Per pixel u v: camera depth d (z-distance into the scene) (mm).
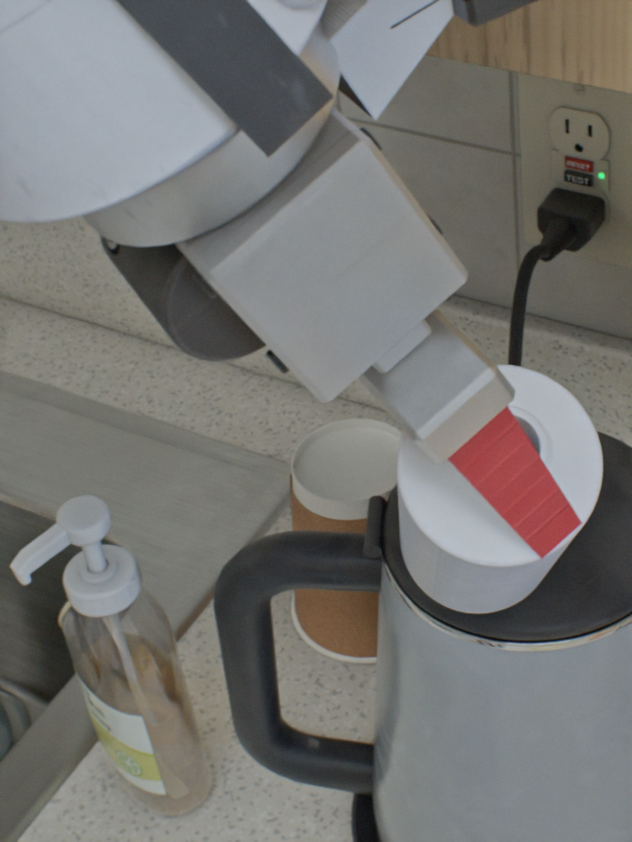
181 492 950
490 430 328
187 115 256
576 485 393
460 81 824
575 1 384
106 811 777
